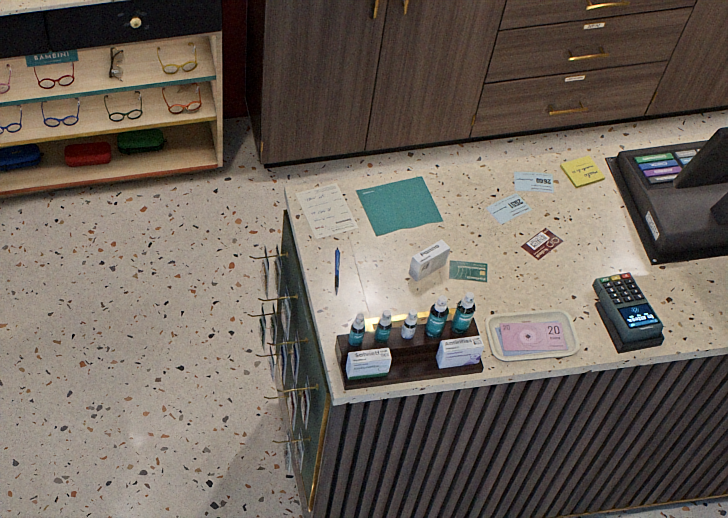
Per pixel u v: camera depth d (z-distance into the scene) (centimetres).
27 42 314.5
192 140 376.7
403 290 238.4
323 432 245.0
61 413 335.1
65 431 331.8
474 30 328.5
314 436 256.0
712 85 361.6
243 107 389.2
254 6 333.4
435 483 269.9
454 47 333.5
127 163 373.0
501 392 233.0
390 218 248.0
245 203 373.0
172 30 317.1
